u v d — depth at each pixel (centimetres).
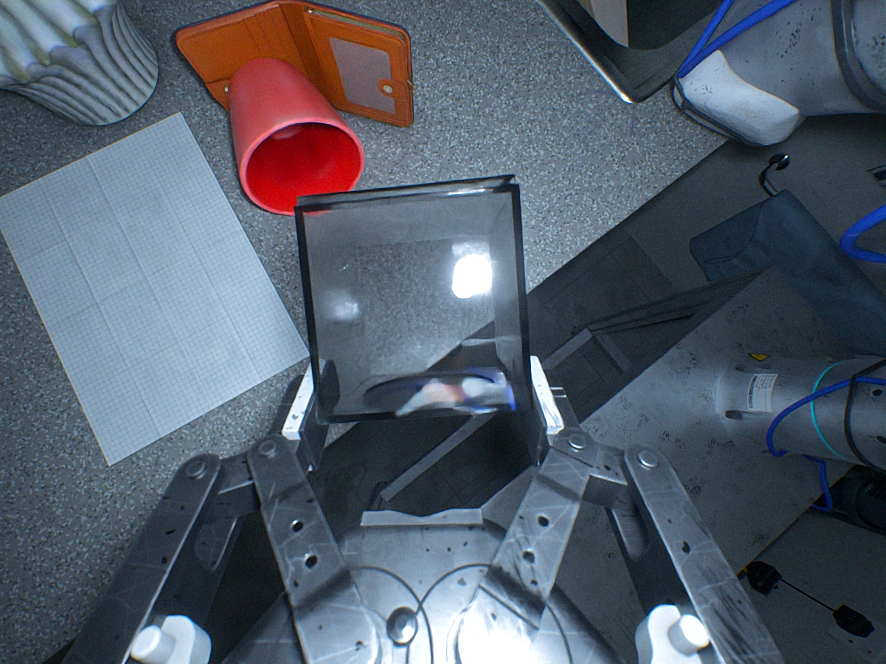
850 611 77.7
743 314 55.1
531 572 7.4
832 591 85.6
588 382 126.0
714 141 38.4
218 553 10.0
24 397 33.4
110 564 31.9
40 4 24.6
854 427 37.5
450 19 39.4
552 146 37.9
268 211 36.2
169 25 38.4
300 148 36.7
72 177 36.0
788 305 55.5
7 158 36.2
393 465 120.9
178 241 35.5
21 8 24.2
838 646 77.0
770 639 6.8
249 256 35.5
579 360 126.9
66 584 31.6
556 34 39.5
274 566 116.1
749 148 83.5
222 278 35.2
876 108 16.7
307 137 36.6
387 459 121.1
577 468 9.8
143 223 35.6
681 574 7.7
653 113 38.6
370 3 39.4
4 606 31.3
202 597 9.0
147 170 36.3
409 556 8.2
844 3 15.6
